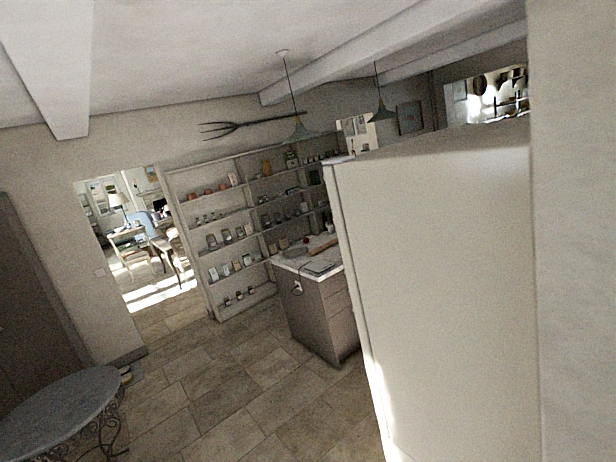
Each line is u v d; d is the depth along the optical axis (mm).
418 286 897
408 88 5799
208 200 3918
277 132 4367
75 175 3142
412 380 1071
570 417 644
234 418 2511
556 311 594
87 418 1791
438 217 765
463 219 715
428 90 6131
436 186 740
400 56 4076
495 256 685
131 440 2540
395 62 4458
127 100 2910
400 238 888
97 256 3315
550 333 617
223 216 3987
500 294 707
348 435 2149
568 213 525
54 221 3084
